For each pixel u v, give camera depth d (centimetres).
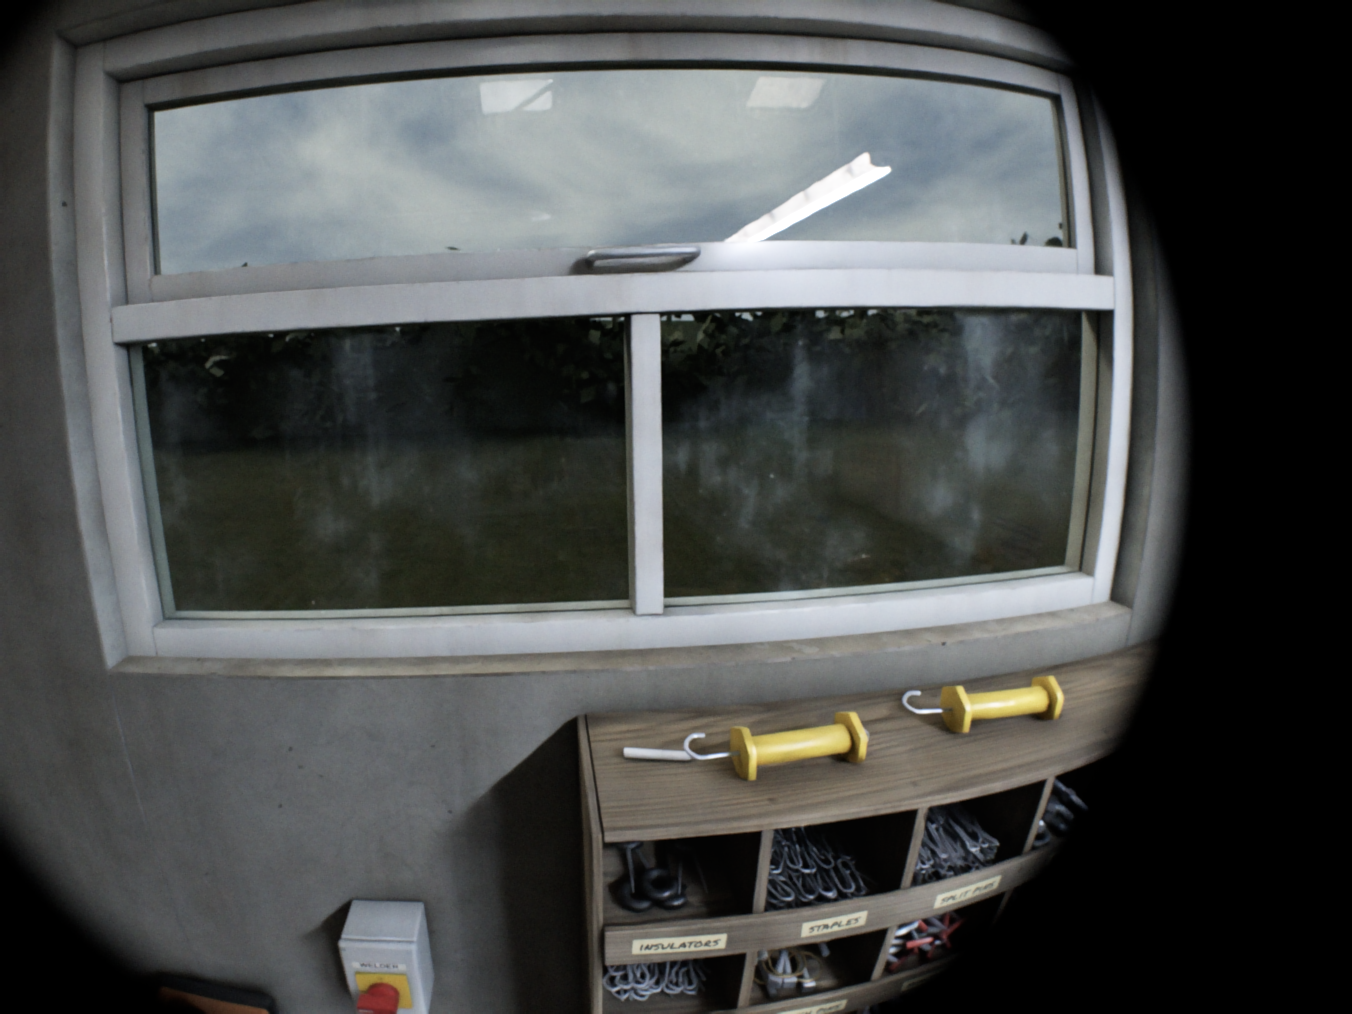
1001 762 51.5
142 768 70.4
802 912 49.9
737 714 65.7
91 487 68.5
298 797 70.6
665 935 50.0
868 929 50.2
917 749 55.9
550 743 69.1
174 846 72.2
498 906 72.7
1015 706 56.0
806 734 55.2
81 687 69.0
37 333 62.8
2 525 66.1
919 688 66.9
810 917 49.8
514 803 70.3
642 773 56.9
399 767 69.8
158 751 70.0
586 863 56.7
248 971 75.4
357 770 69.9
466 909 72.8
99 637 68.0
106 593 70.0
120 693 68.9
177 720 69.3
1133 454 67.7
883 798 49.7
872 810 49.0
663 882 57.9
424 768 69.7
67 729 69.9
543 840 71.1
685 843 60.1
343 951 65.0
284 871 72.3
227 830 71.5
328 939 74.0
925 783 50.8
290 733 69.3
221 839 71.8
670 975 58.5
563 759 69.4
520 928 73.2
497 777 69.8
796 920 49.9
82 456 67.1
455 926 73.3
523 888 72.2
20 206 60.8
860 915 49.8
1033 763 50.2
